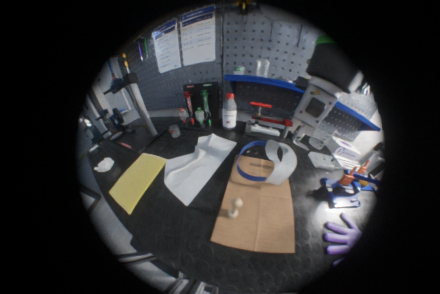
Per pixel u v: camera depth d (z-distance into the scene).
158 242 0.107
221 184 0.222
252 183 0.221
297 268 0.075
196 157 0.276
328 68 0.061
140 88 0.452
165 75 0.378
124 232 0.495
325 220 0.131
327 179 0.203
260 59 0.266
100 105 0.544
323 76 0.078
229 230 0.141
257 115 0.354
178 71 0.359
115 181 0.182
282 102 0.373
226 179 0.233
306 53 0.184
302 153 0.321
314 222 0.135
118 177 0.196
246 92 0.391
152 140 0.346
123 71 0.335
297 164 0.275
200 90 0.397
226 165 0.269
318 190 0.192
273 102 0.388
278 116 0.430
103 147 0.319
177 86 0.426
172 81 0.405
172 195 0.189
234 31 0.197
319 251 0.086
